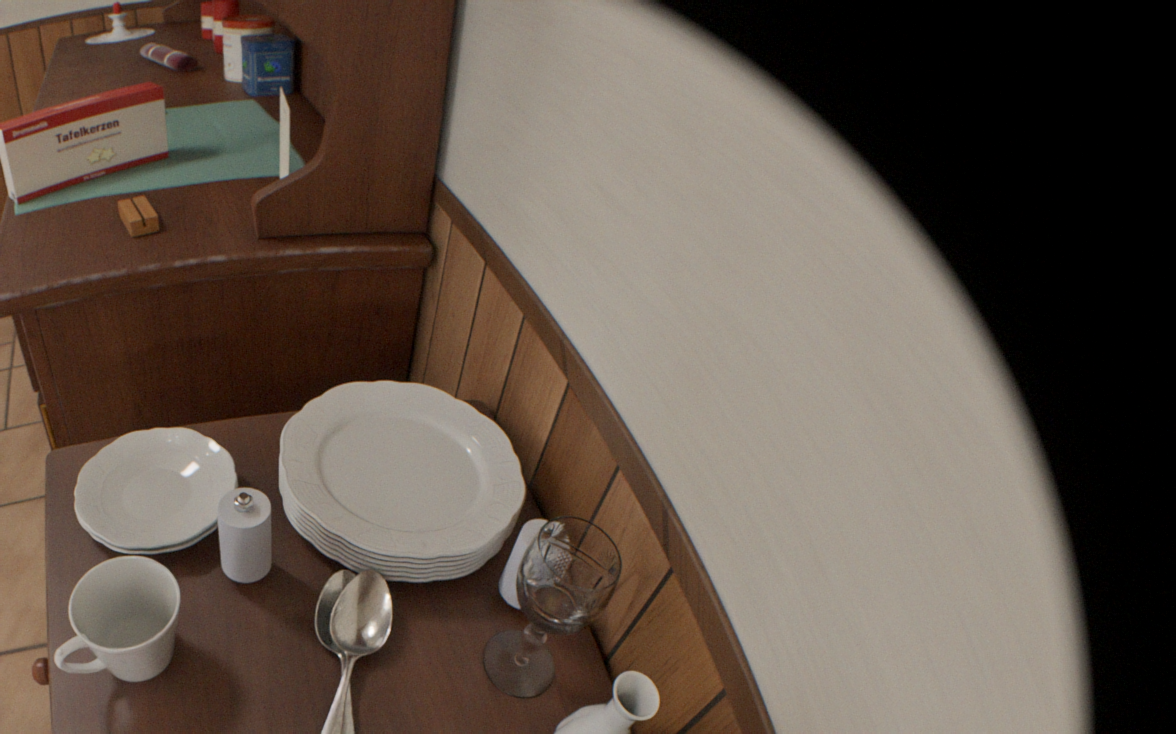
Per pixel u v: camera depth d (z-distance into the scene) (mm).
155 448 654
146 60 1131
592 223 434
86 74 1100
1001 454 169
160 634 513
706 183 295
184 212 750
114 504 633
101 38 1295
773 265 276
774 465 341
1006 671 195
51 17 1315
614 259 427
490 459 616
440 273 741
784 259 265
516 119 464
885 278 199
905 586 258
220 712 572
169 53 1048
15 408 1841
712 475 405
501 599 612
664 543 472
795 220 241
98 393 882
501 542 595
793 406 307
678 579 464
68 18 1335
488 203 581
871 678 296
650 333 421
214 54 1135
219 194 771
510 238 567
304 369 906
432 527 594
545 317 547
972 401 176
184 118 914
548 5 326
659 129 307
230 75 1006
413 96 546
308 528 599
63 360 818
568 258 488
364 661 589
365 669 586
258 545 561
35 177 760
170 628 521
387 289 795
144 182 795
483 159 552
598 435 527
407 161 629
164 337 819
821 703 342
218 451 643
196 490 639
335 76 520
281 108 654
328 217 697
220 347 850
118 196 779
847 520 291
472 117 534
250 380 910
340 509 592
